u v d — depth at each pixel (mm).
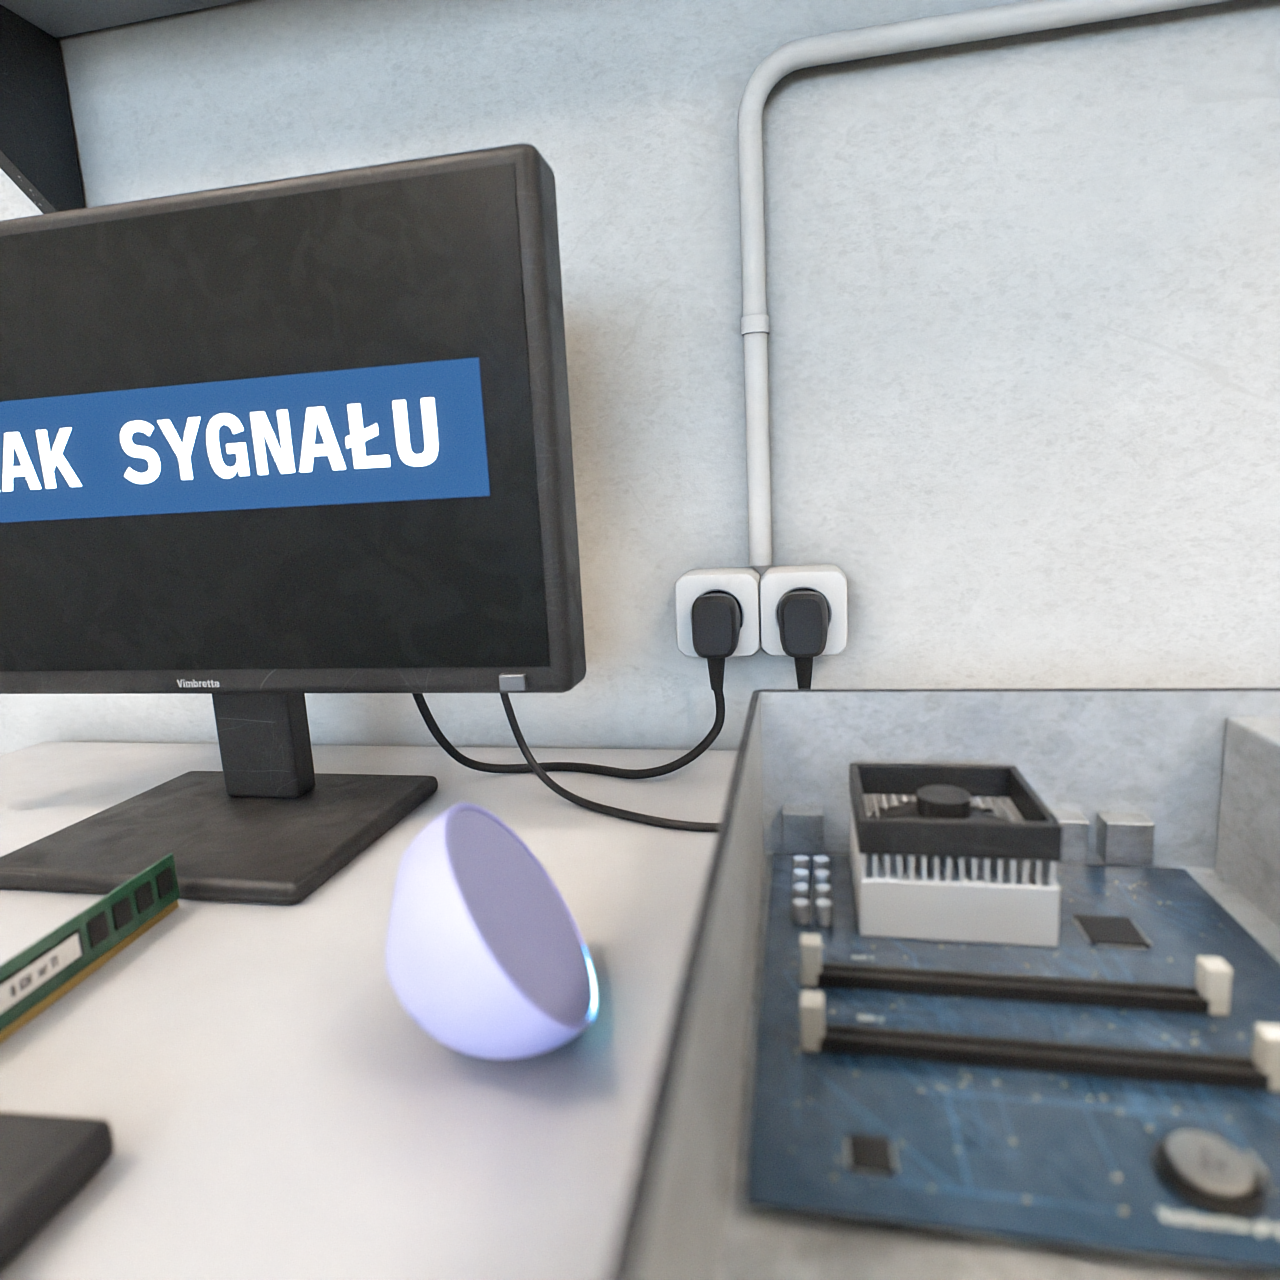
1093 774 408
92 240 471
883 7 568
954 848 332
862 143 586
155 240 464
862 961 329
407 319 443
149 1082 305
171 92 682
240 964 383
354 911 429
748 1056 288
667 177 616
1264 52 530
